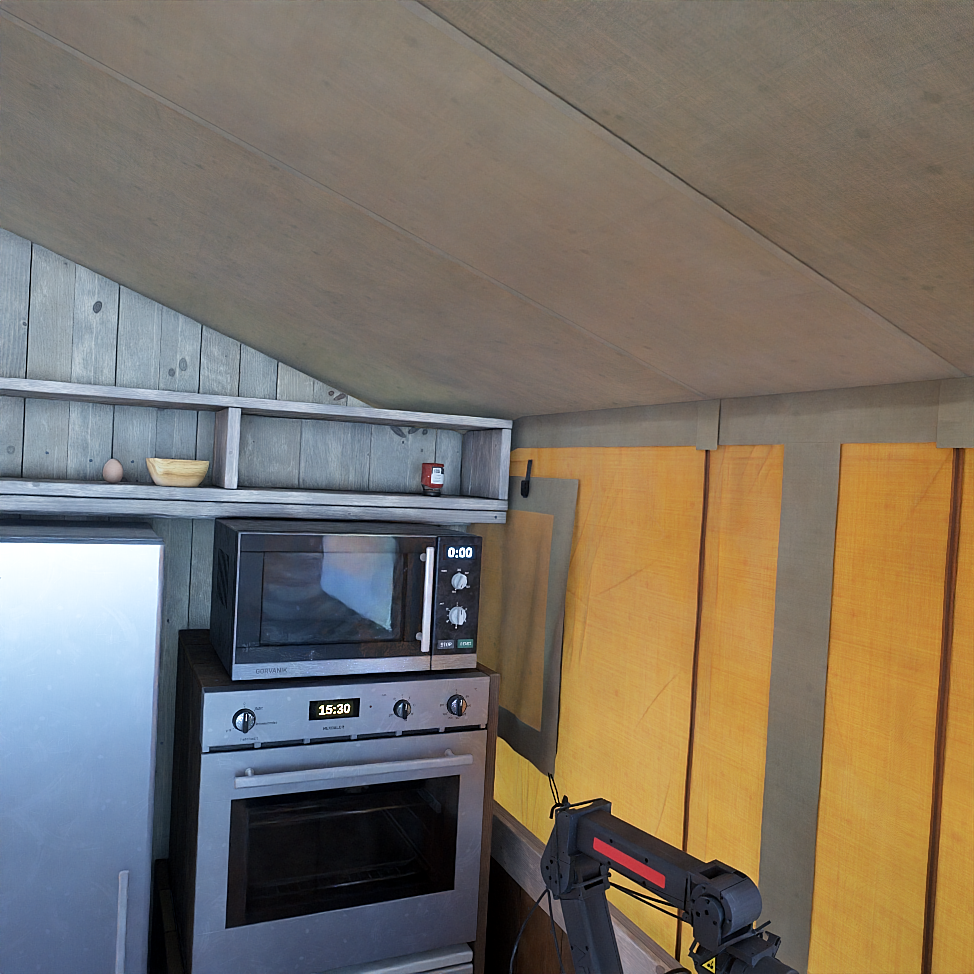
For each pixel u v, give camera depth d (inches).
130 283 80.10
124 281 80.08
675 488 63.96
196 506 74.66
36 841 57.47
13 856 56.92
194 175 52.89
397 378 85.80
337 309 69.59
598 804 46.48
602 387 67.07
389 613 68.91
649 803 65.37
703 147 31.57
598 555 73.46
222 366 85.14
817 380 49.87
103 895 59.39
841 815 48.55
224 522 71.62
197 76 40.31
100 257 75.84
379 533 69.24
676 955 61.25
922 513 44.50
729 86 27.67
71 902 58.54
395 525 79.43
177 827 77.35
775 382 52.65
